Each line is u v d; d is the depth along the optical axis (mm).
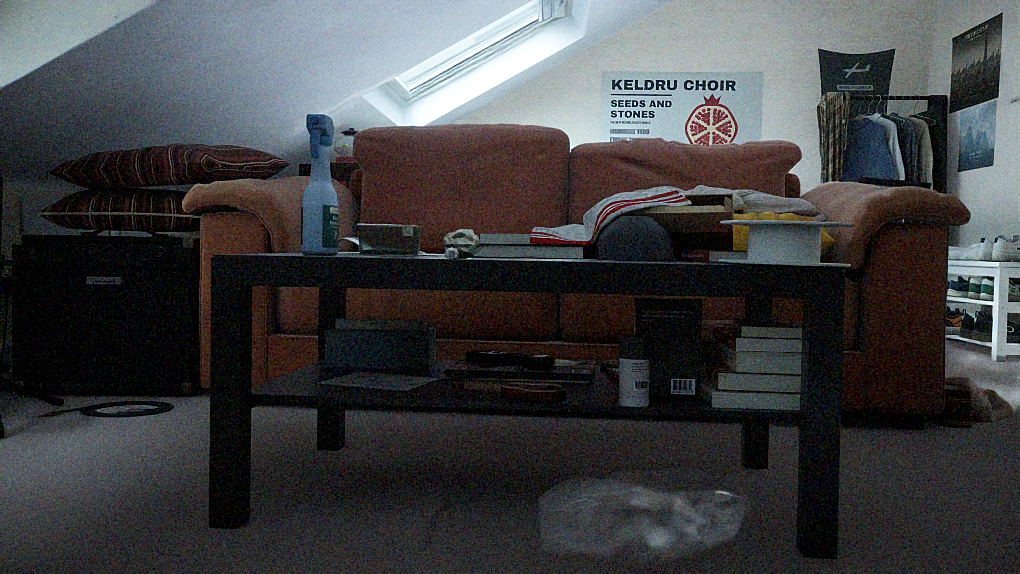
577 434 2215
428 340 1814
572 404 1438
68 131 2686
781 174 2952
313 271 1415
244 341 1449
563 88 5584
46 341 2622
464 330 2418
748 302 1894
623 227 1565
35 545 1364
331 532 1435
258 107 3375
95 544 1369
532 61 5228
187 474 1779
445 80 5209
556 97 5588
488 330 2412
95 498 1608
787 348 1436
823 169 5322
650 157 2963
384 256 1546
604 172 2969
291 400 1479
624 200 1659
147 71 2562
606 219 1609
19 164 2739
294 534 1423
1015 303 3925
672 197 1668
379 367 1819
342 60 3353
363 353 1819
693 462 1951
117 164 2525
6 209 2802
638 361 1424
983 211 4769
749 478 1824
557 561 1321
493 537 1423
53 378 2627
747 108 5543
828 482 1350
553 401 1443
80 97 2503
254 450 1990
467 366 1721
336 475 1786
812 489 1353
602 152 2994
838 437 1347
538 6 4779
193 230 2652
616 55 5564
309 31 2903
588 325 2382
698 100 5552
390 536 1420
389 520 1502
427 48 3780
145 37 2354
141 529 1441
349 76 3589
